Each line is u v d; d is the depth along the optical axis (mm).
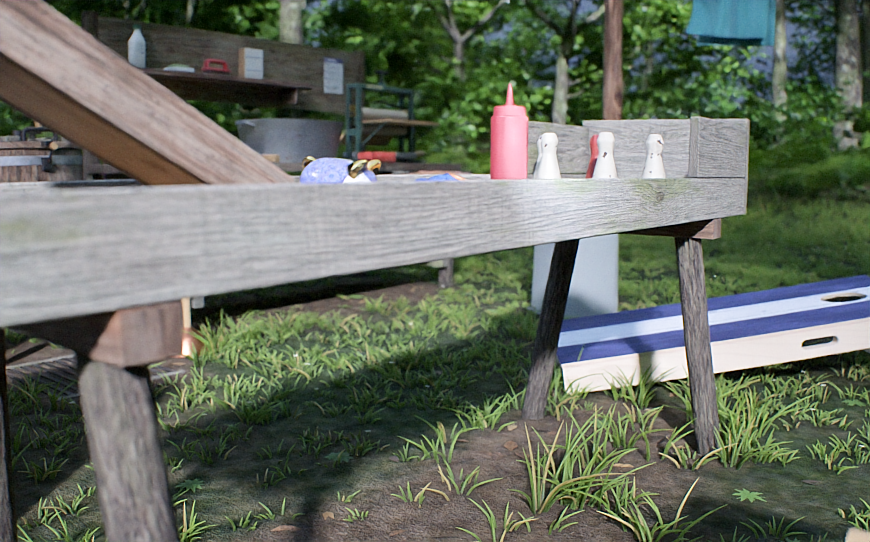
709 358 1725
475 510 1464
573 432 1912
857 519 1370
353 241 750
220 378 2371
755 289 4030
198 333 2690
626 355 2199
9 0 600
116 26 3173
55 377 2324
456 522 1411
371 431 1915
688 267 1713
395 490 1558
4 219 478
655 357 2201
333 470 1659
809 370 2478
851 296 2644
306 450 1764
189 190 594
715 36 3293
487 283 4378
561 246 1901
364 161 1058
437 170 3990
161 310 589
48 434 1777
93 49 670
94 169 3072
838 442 1749
